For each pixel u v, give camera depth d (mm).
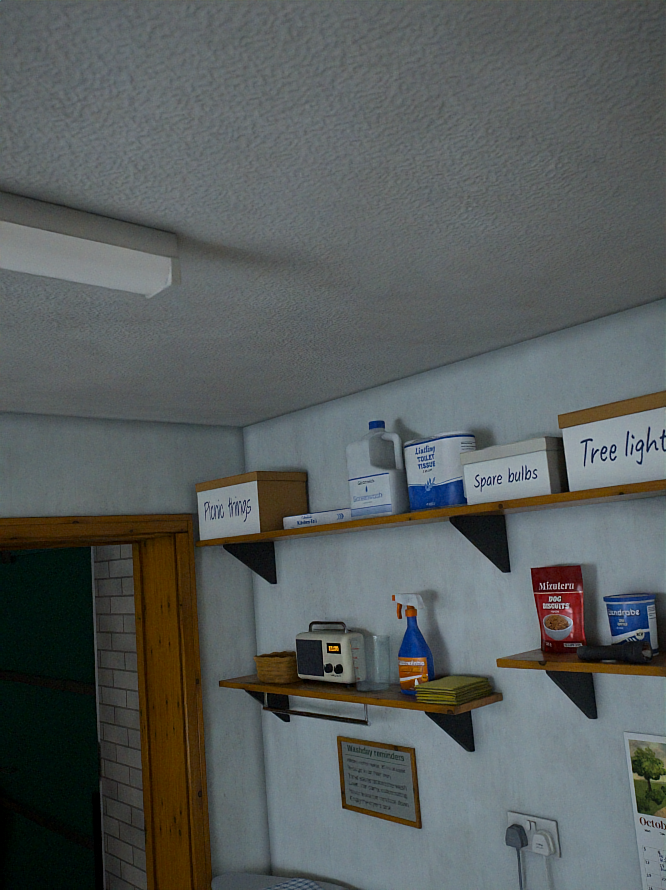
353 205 1166
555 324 1893
